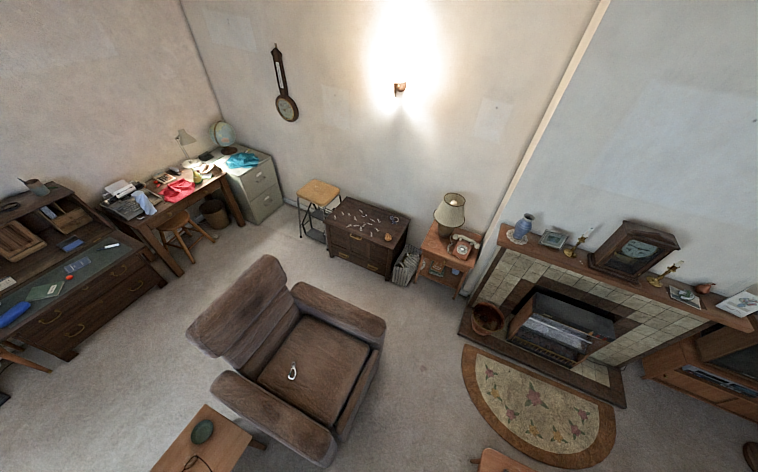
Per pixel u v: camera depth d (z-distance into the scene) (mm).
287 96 2411
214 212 3143
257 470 1696
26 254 1804
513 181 1948
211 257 2820
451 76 1775
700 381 1965
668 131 1272
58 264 1784
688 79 1139
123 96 2153
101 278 2053
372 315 1866
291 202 3452
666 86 1180
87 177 2122
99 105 2043
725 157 1246
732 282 1579
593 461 1844
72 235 1961
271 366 1709
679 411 2110
